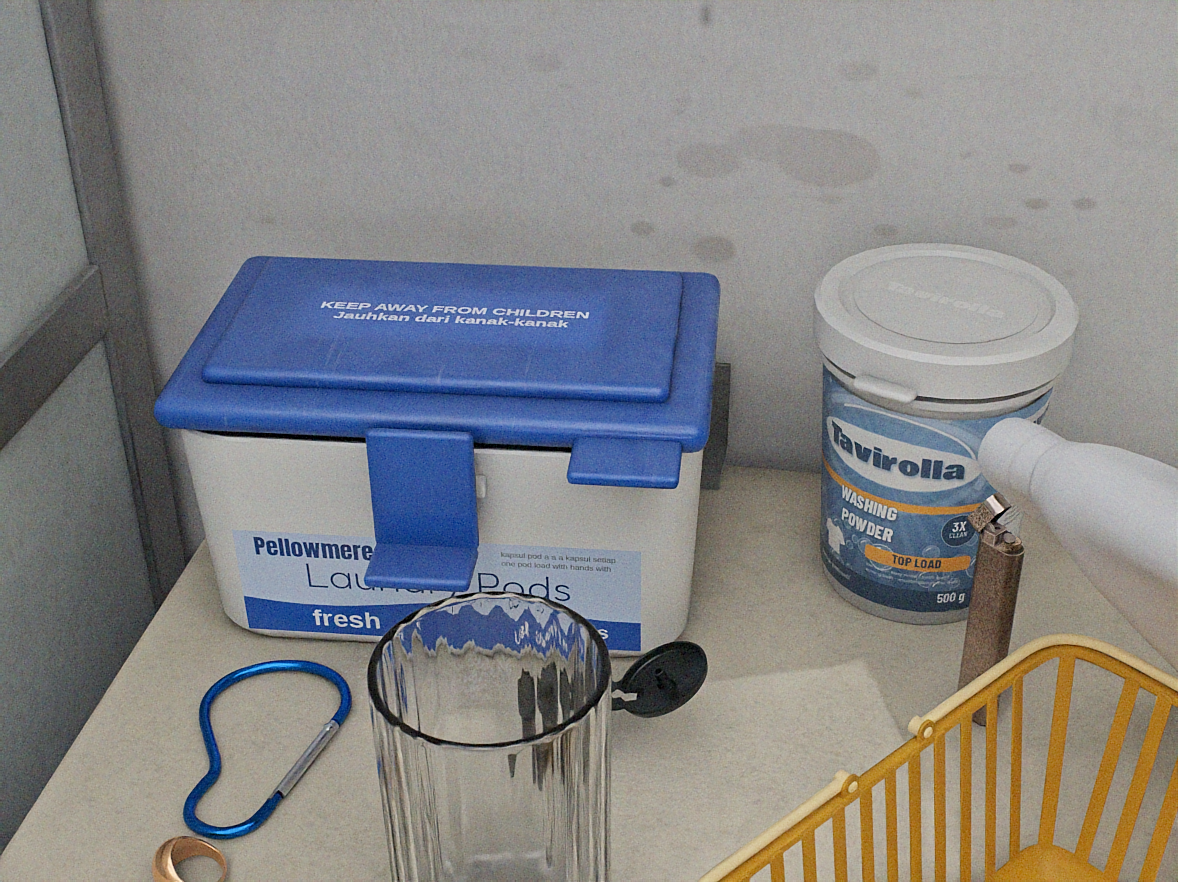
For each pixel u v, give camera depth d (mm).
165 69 672
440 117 662
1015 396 554
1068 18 598
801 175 648
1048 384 562
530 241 685
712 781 544
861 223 655
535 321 583
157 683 590
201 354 577
